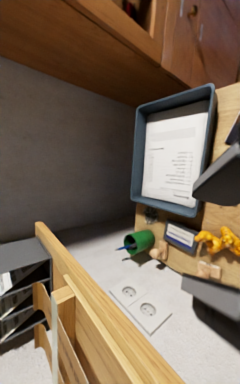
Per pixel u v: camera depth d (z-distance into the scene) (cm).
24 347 31.0
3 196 65.9
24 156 68.3
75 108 78.7
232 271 41.6
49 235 34.9
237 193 6.8
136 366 13.8
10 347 30.9
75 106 78.5
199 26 67.1
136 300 42.2
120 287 46.3
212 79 82.0
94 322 17.9
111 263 59.1
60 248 30.0
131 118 102.4
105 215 102.5
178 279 52.5
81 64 58.8
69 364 17.6
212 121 41.0
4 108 61.4
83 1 37.0
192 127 46.3
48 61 58.3
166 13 54.3
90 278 22.6
